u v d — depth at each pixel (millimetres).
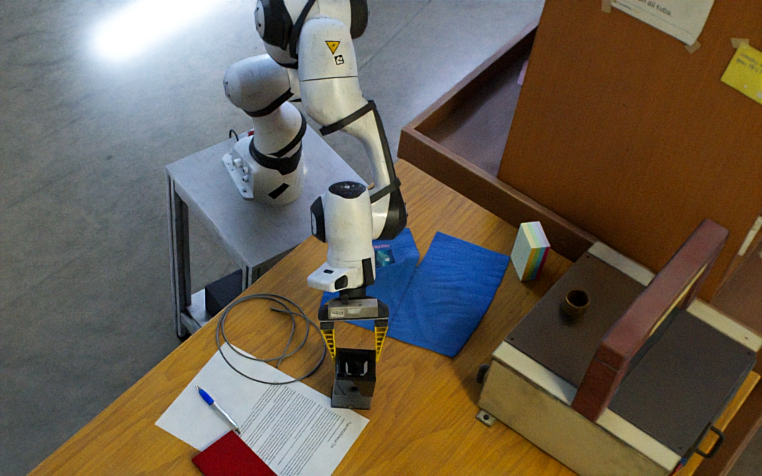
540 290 2359
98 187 3571
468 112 2771
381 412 2135
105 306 3270
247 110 2413
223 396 2132
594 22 2115
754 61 1942
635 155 2241
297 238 2577
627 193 2314
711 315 2120
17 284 3298
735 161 2094
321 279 1982
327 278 1979
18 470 2909
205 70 3971
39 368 3116
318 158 2749
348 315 1994
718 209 2186
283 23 2037
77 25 4078
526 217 2519
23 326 3203
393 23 4221
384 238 2097
